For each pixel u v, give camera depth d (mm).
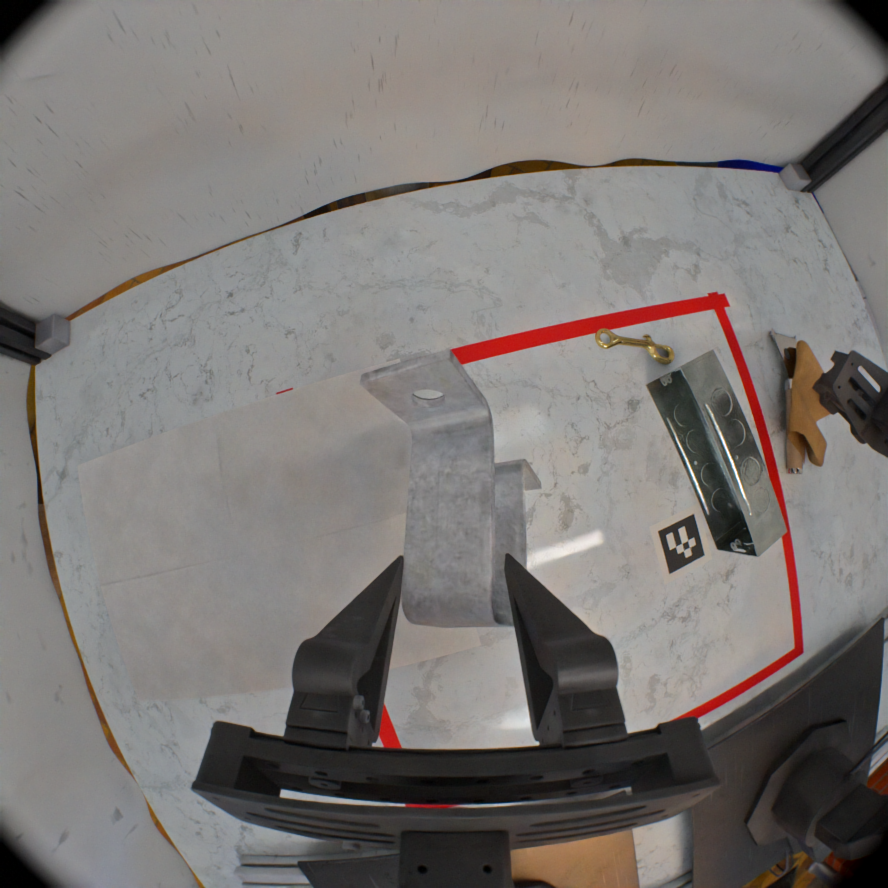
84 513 387
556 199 451
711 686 390
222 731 96
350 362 418
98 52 145
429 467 192
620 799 74
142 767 350
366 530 399
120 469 395
